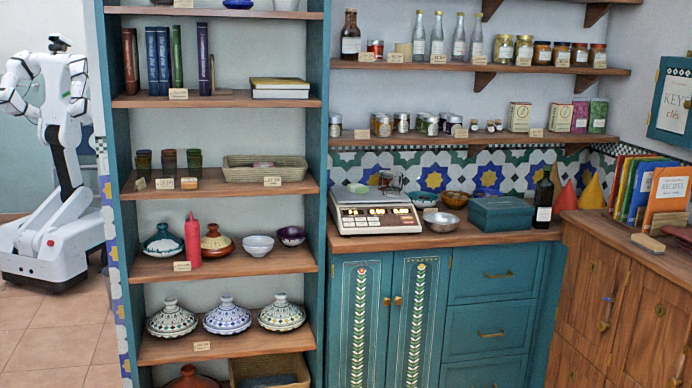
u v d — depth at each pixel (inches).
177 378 88.93
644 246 67.13
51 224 130.67
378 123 82.59
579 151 98.82
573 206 85.95
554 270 84.25
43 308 124.53
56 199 139.04
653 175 72.80
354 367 83.37
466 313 85.08
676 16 78.15
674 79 74.81
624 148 89.79
